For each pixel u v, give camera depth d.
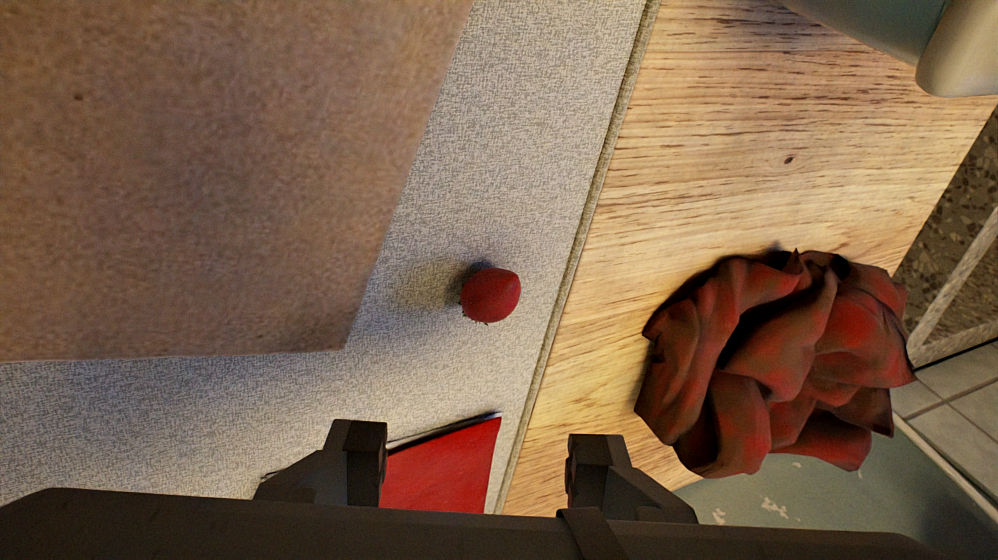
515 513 0.445
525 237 0.304
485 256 0.299
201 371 0.263
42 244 0.205
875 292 0.415
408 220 0.269
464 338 0.324
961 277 0.634
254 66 0.205
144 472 0.279
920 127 0.408
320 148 0.231
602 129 0.289
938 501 0.595
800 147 0.362
